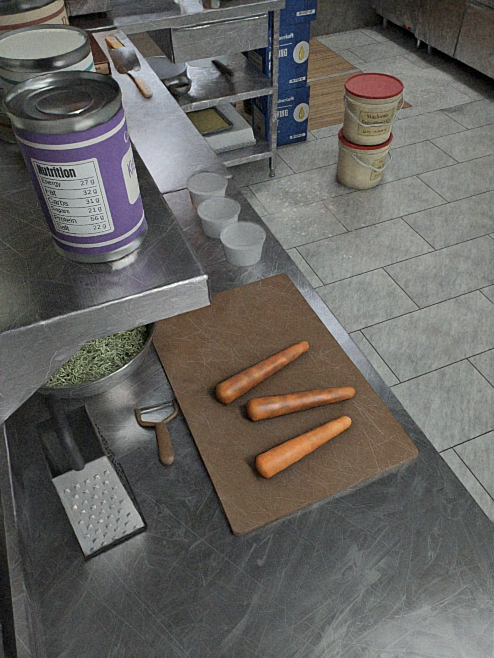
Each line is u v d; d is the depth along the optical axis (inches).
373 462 30.31
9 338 13.77
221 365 35.41
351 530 28.17
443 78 150.75
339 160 112.63
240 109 140.97
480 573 26.60
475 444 71.34
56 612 25.83
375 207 109.16
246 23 91.77
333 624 25.18
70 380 33.01
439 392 77.24
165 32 91.48
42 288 14.75
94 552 27.47
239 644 24.70
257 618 25.42
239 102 143.82
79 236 14.70
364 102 100.03
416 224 104.88
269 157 115.25
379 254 98.88
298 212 108.63
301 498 28.93
